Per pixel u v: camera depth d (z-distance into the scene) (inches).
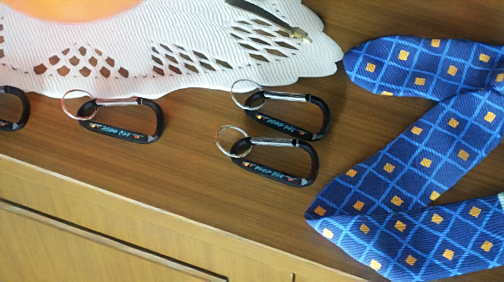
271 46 39.57
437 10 40.15
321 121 38.29
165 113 38.54
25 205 41.24
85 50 39.71
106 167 37.69
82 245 42.32
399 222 36.32
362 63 39.03
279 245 36.34
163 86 38.95
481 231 36.27
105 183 37.43
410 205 36.73
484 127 37.92
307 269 36.48
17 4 37.75
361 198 36.76
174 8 40.34
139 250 40.45
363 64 39.02
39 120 38.52
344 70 39.14
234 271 39.34
